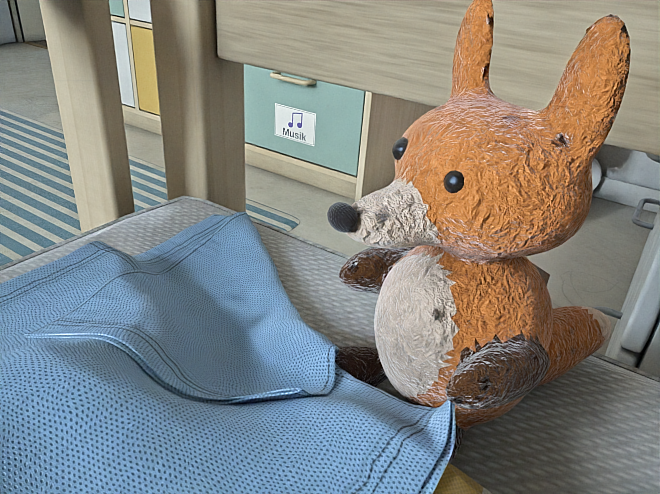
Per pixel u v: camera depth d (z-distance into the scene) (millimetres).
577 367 323
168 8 466
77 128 482
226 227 415
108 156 476
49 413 180
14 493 164
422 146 207
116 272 324
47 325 268
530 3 327
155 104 1695
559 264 1213
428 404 247
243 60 465
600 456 268
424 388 241
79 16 423
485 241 195
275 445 196
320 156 1413
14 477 166
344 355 278
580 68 179
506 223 188
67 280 316
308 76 435
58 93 478
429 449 198
